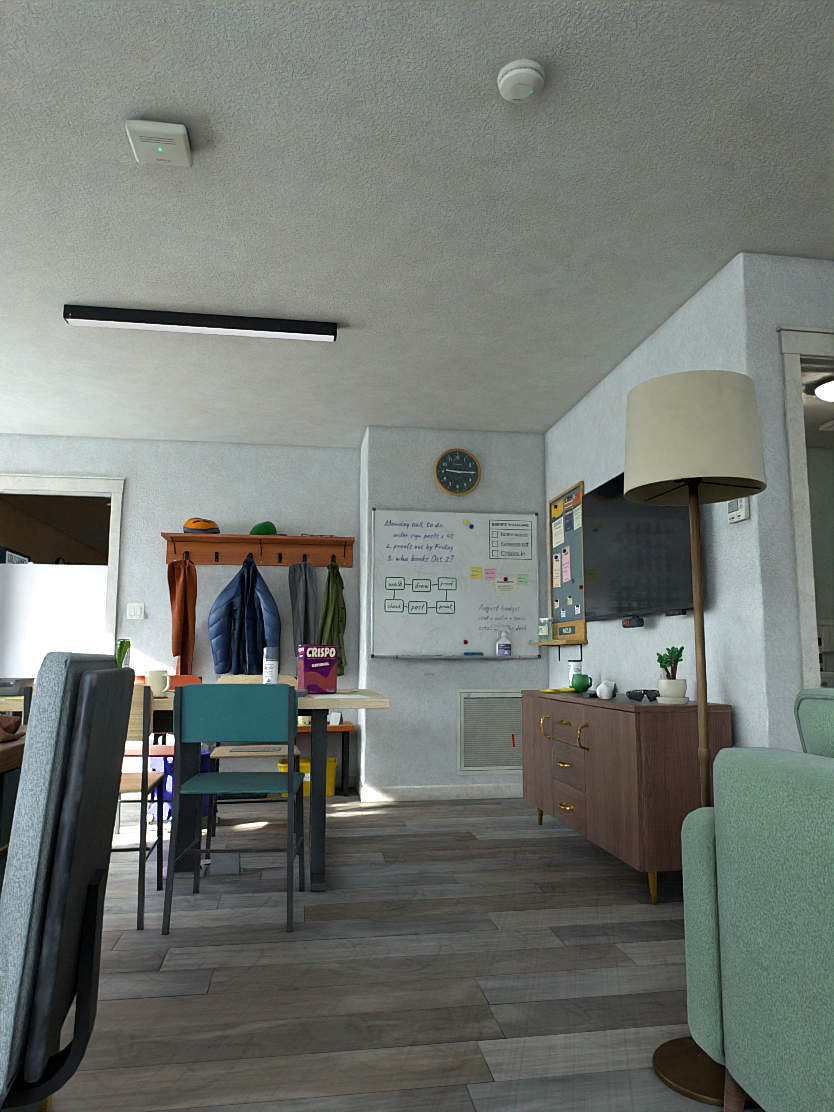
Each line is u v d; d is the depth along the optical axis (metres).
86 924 0.914
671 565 3.271
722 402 1.693
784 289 2.962
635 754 2.820
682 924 2.595
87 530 9.363
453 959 2.295
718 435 1.678
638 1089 1.595
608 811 3.054
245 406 4.768
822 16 1.861
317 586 5.546
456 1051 1.752
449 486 5.169
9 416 4.959
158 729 3.211
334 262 3.036
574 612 4.666
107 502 7.689
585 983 2.122
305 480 5.628
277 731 2.639
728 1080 1.421
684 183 2.526
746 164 2.427
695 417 1.691
